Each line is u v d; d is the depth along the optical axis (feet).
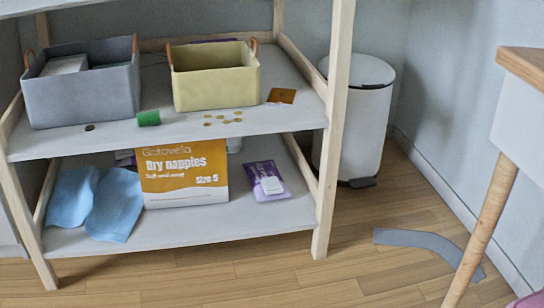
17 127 3.054
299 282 3.681
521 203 3.369
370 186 4.661
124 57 3.639
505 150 1.705
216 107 3.245
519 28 3.120
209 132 2.980
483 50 3.678
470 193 4.166
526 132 1.555
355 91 4.224
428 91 4.788
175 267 3.809
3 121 2.837
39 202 3.581
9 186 2.819
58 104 2.935
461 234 4.142
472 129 4.037
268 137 4.868
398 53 5.177
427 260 3.857
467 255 2.169
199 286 3.628
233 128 3.025
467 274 2.209
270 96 3.454
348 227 4.287
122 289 3.551
